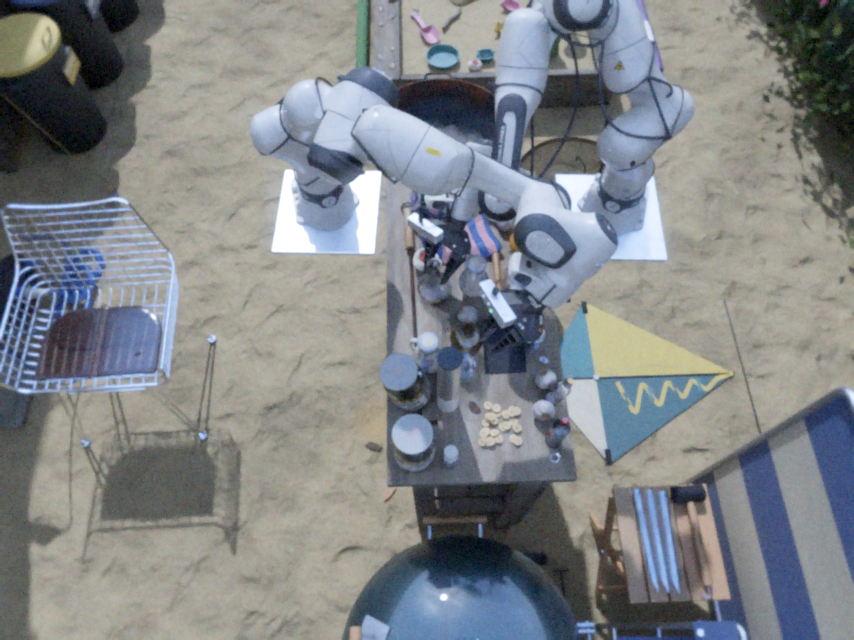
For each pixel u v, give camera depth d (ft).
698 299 9.072
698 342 8.773
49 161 10.487
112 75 11.182
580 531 7.672
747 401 8.377
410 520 7.761
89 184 10.245
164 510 7.871
